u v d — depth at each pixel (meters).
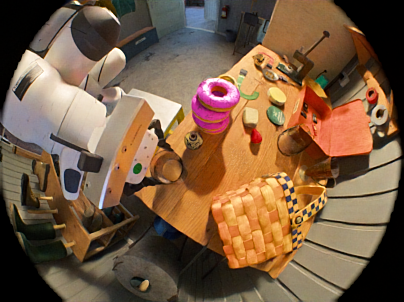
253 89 0.434
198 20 2.401
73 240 0.341
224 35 1.987
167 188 0.338
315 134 0.371
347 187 0.178
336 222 0.161
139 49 1.679
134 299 0.312
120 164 0.076
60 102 0.054
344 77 0.240
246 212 0.194
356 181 0.145
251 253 0.174
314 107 0.413
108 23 0.058
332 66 0.311
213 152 0.369
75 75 0.082
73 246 0.331
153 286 0.326
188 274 0.740
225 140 0.375
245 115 0.371
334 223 0.167
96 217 0.656
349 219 0.114
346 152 0.200
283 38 0.428
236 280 0.342
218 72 1.573
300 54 0.328
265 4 0.791
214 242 0.295
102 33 0.062
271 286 0.186
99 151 0.070
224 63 1.643
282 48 0.501
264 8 0.892
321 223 0.221
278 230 0.171
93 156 0.058
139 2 0.864
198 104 0.284
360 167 0.142
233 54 1.704
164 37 1.995
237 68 0.470
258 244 0.174
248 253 0.175
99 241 0.609
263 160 0.358
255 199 0.198
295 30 0.316
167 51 1.773
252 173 0.348
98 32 0.056
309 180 0.335
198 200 0.329
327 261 0.096
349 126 0.209
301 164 0.352
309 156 0.360
